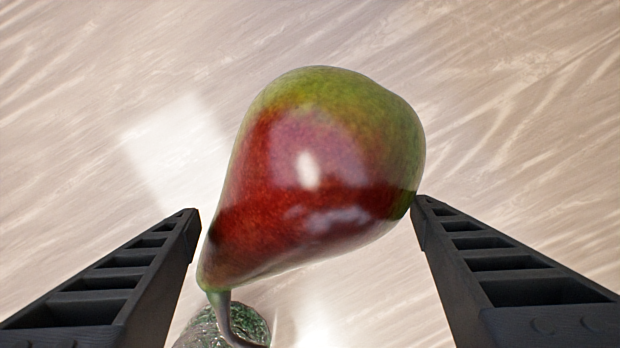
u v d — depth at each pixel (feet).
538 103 1.315
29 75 1.340
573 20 1.281
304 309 1.420
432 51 1.302
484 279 0.342
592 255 1.374
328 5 1.292
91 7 1.309
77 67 1.333
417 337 1.424
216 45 1.315
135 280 0.390
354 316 1.419
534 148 1.333
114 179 1.377
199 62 1.323
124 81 1.336
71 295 0.361
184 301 1.426
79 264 1.417
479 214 1.365
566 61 1.297
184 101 1.339
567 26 1.284
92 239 1.405
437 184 1.355
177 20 1.308
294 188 0.391
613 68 1.297
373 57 1.309
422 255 1.386
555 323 0.291
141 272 0.388
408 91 1.320
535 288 0.344
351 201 0.389
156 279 0.386
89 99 1.345
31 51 1.330
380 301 1.410
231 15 1.302
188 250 0.473
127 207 1.388
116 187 1.380
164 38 1.316
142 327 0.351
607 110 1.313
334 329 1.427
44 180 1.383
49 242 1.410
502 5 1.280
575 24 1.282
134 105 1.345
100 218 1.395
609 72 1.298
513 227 1.368
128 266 0.426
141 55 1.324
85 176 1.378
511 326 0.292
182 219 0.488
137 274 0.386
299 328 1.429
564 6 1.277
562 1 1.275
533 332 0.286
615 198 1.348
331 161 0.379
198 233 0.512
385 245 1.385
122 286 0.393
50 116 1.355
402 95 1.322
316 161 0.380
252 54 1.316
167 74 1.330
